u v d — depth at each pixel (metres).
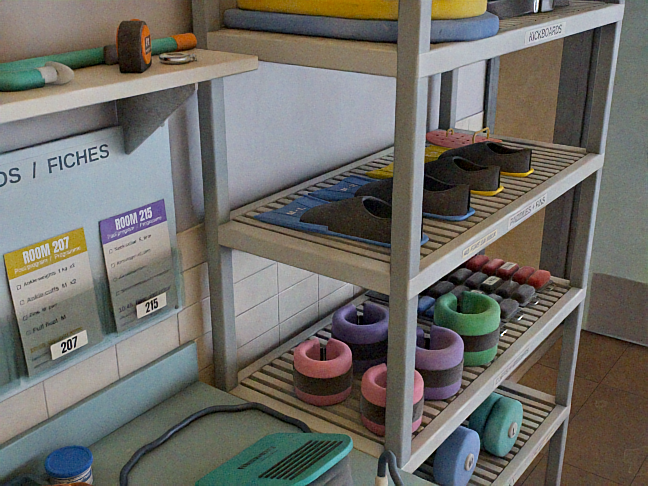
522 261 3.962
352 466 1.379
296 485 1.141
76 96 0.990
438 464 1.872
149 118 1.291
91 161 1.300
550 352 3.539
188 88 1.216
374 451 1.466
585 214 2.046
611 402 3.169
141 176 1.395
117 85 1.038
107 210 1.350
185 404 1.558
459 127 2.391
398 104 1.194
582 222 2.058
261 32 1.375
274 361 1.770
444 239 1.448
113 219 1.363
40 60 1.076
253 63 1.241
